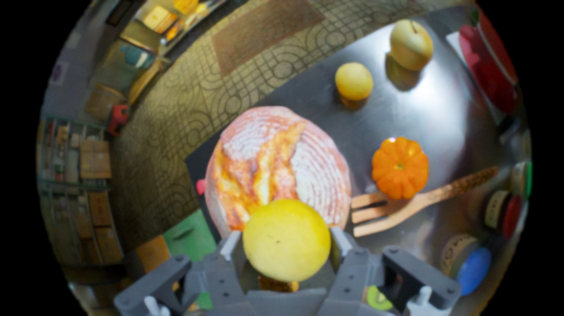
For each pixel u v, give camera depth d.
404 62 0.244
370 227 0.273
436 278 0.055
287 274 0.111
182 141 1.516
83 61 1.107
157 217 1.587
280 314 0.056
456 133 0.239
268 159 0.238
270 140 0.247
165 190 1.556
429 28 0.255
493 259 0.135
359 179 0.295
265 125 0.263
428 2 0.874
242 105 1.336
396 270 0.076
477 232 0.201
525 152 0.118
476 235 0.201
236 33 1.433
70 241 1.138
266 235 0.115
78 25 0.463
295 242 0.111
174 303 0.068
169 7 1.461
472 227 0.209
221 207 0.239
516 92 0.133
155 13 1.293
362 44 0.306
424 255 0.242
